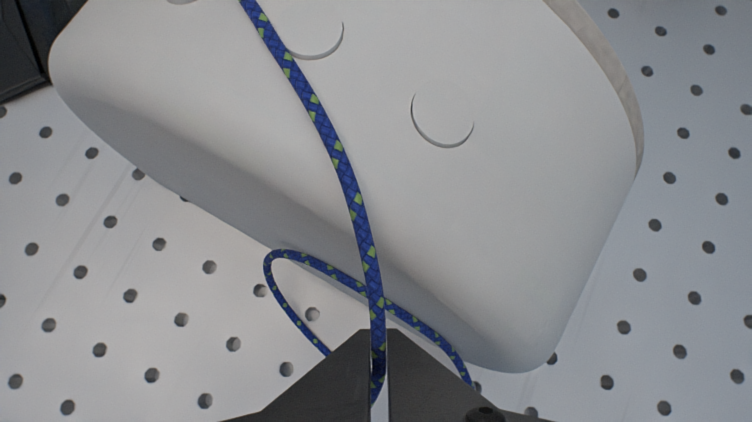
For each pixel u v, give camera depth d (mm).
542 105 133
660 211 258
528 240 134
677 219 257
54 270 246
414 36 123
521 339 145
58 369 234
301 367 236
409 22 123
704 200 260
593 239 158
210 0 126
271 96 116
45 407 230
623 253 252
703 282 249
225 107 116
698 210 258
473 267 125
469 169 123
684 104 273
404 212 117
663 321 244
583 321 243
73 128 265
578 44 138
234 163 122
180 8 127
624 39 283
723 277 250
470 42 126
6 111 273
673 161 265
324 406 89
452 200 121
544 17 133
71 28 147
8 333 238
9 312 241
